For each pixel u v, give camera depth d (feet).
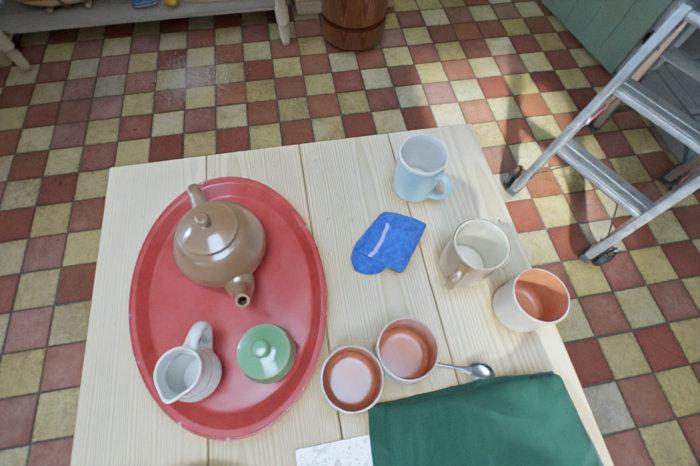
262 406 1.579
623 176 5.343
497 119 5.776
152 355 1.652
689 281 4.631
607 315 4.407
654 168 5.426
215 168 2.147
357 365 1.677
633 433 3.845
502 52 6.494
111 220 1.978
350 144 2.251
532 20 6.932
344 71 6.187
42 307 4.289
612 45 6.066
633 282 4.606
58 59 6.145
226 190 2.046
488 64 6.345
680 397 4.011
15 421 3.747
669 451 3.775
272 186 2.101
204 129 5.536
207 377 1.448
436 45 6.531
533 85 6.143
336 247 1.940
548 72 6.297
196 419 1.522
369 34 6.041
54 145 5.334
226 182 2.036
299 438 1.542
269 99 5.845
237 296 1.445
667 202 3.698
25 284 4.397
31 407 3.808
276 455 1.513
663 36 3.274
